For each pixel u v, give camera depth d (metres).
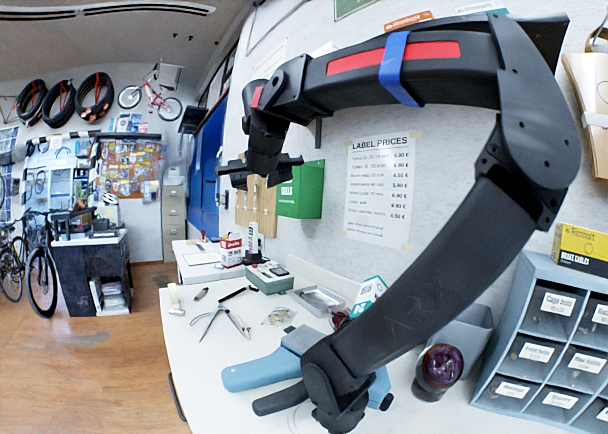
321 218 0.679
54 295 0.989
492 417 0.109
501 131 0.066
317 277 0.667
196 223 2.743
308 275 0.703
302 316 0.470
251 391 0.240
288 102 0.196
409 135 0.420
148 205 2.725
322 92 0.171
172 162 3.380
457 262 0.097
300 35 0.712
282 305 0.518
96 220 1.513
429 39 0.087
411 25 0.197
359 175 0.548
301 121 0.263
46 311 0.746
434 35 0.083
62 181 5.111
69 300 1.034
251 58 1.137
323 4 0.573
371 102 0.170
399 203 0.459
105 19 0.660
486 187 0.083
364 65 0.131
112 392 0.609
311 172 0.620
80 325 1.011
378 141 0.490
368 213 0.532
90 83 1.445
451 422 0.144
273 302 0.530
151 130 2.535
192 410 0.182
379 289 0.406
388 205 0.483
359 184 0.550
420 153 0.407
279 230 0.887
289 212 0.642
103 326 1.170
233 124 1.348
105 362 0.815
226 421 0.179
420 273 0.115
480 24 0.108
